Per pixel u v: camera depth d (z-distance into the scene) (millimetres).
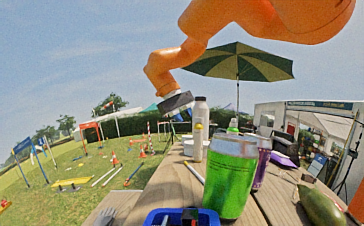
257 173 215
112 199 841
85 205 1708
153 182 302
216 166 140
